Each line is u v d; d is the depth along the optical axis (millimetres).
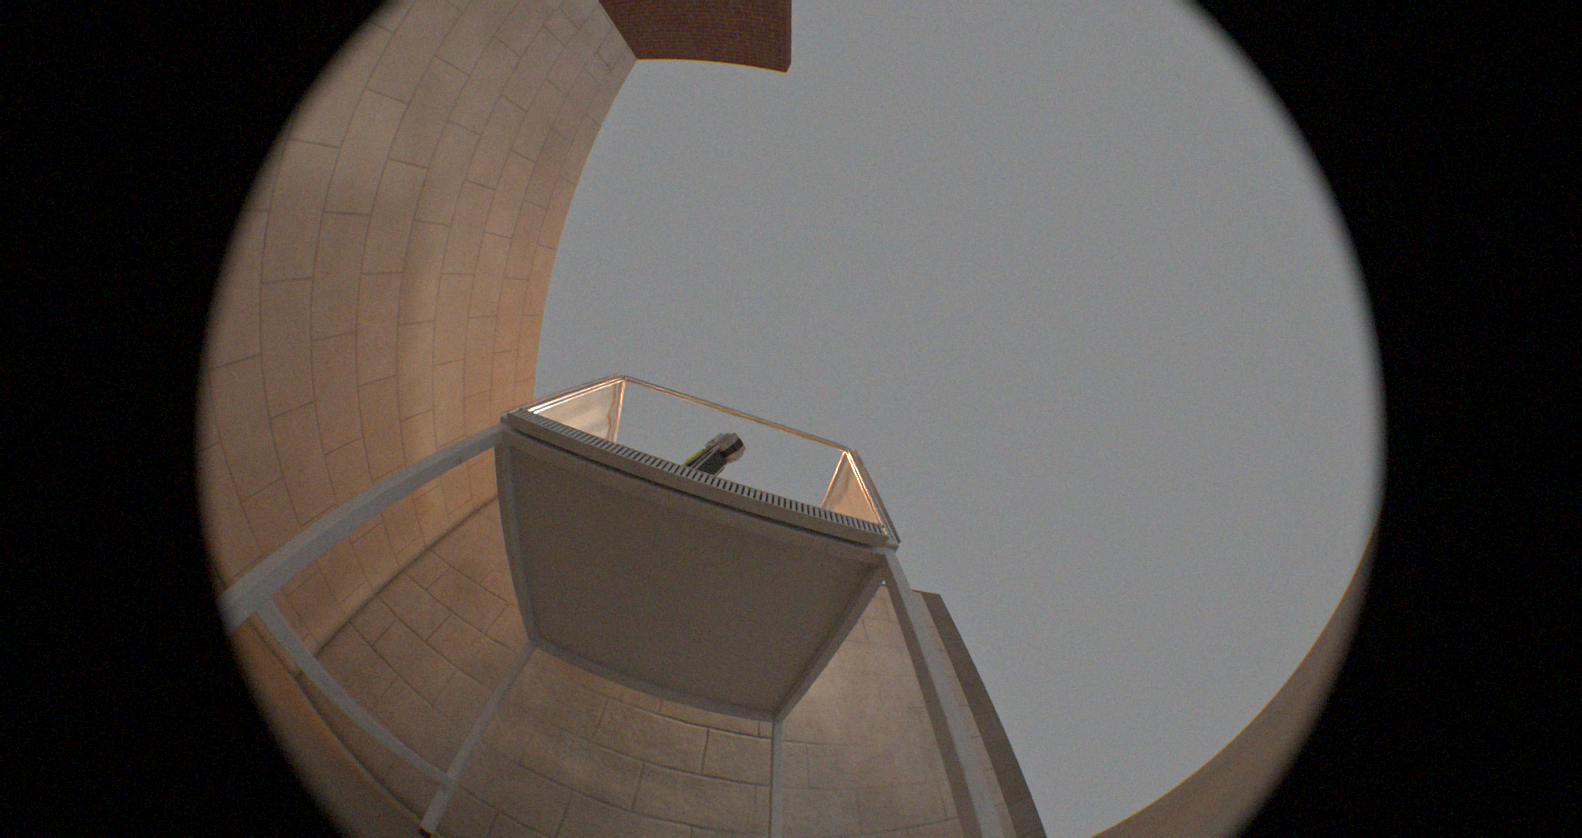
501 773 436
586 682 922
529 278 1313
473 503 1325
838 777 869
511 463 605
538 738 627
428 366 846
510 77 473
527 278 1298
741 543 670
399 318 618
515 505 648
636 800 593
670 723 916
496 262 1036
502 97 517
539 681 821
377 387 593
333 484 411
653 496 597
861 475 1017
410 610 677
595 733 756
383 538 675
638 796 609
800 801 750
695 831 557
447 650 676
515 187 910
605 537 671
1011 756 969
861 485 976
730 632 769
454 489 1157
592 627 786
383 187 298
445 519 1101
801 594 720
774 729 860
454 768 282
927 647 424
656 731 865
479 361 1165
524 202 1016
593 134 1165
